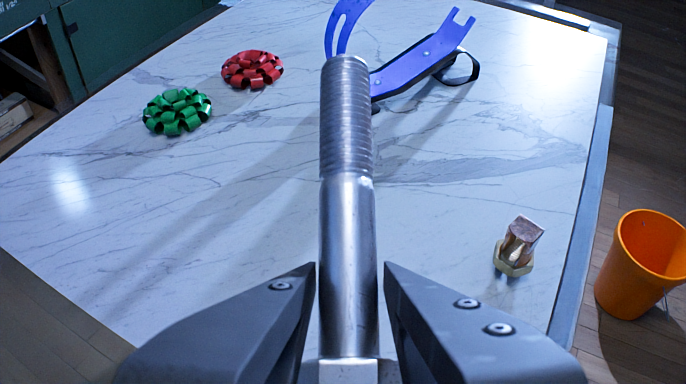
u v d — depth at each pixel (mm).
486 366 72
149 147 439
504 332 83
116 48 1814
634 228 1373
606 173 1851
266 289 113
